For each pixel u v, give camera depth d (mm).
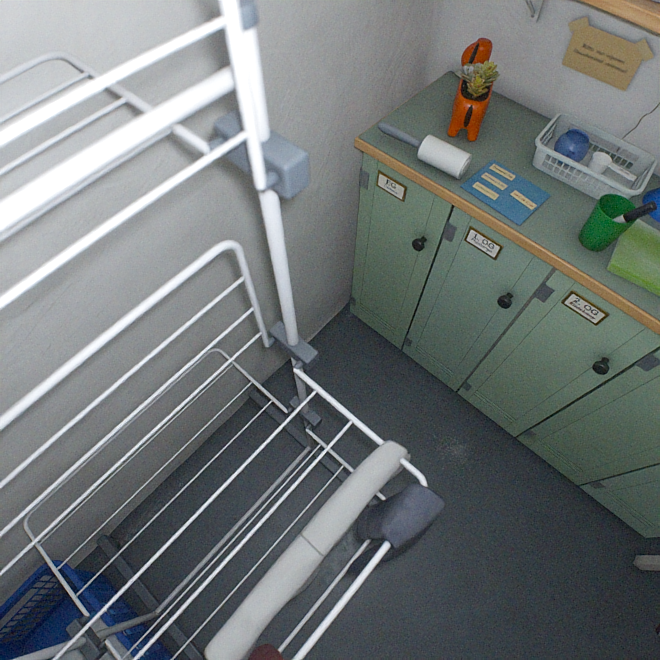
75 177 232
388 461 583
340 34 770
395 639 1199
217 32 580
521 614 1229
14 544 948
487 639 1198
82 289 681
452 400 1557
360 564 633
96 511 1175
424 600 1249
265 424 1507
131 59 514
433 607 1240
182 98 258
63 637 1177
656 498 1078
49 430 819
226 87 274
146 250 741
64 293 658
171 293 867
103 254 672
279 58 697
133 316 392
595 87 858
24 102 451
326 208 1146
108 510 1230
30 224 546
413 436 1492
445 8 950
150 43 519
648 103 806
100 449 964
